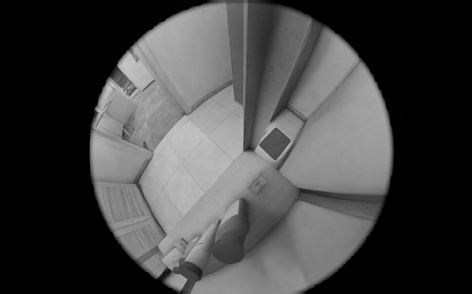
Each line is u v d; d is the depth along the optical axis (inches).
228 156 33.53
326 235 2.97
